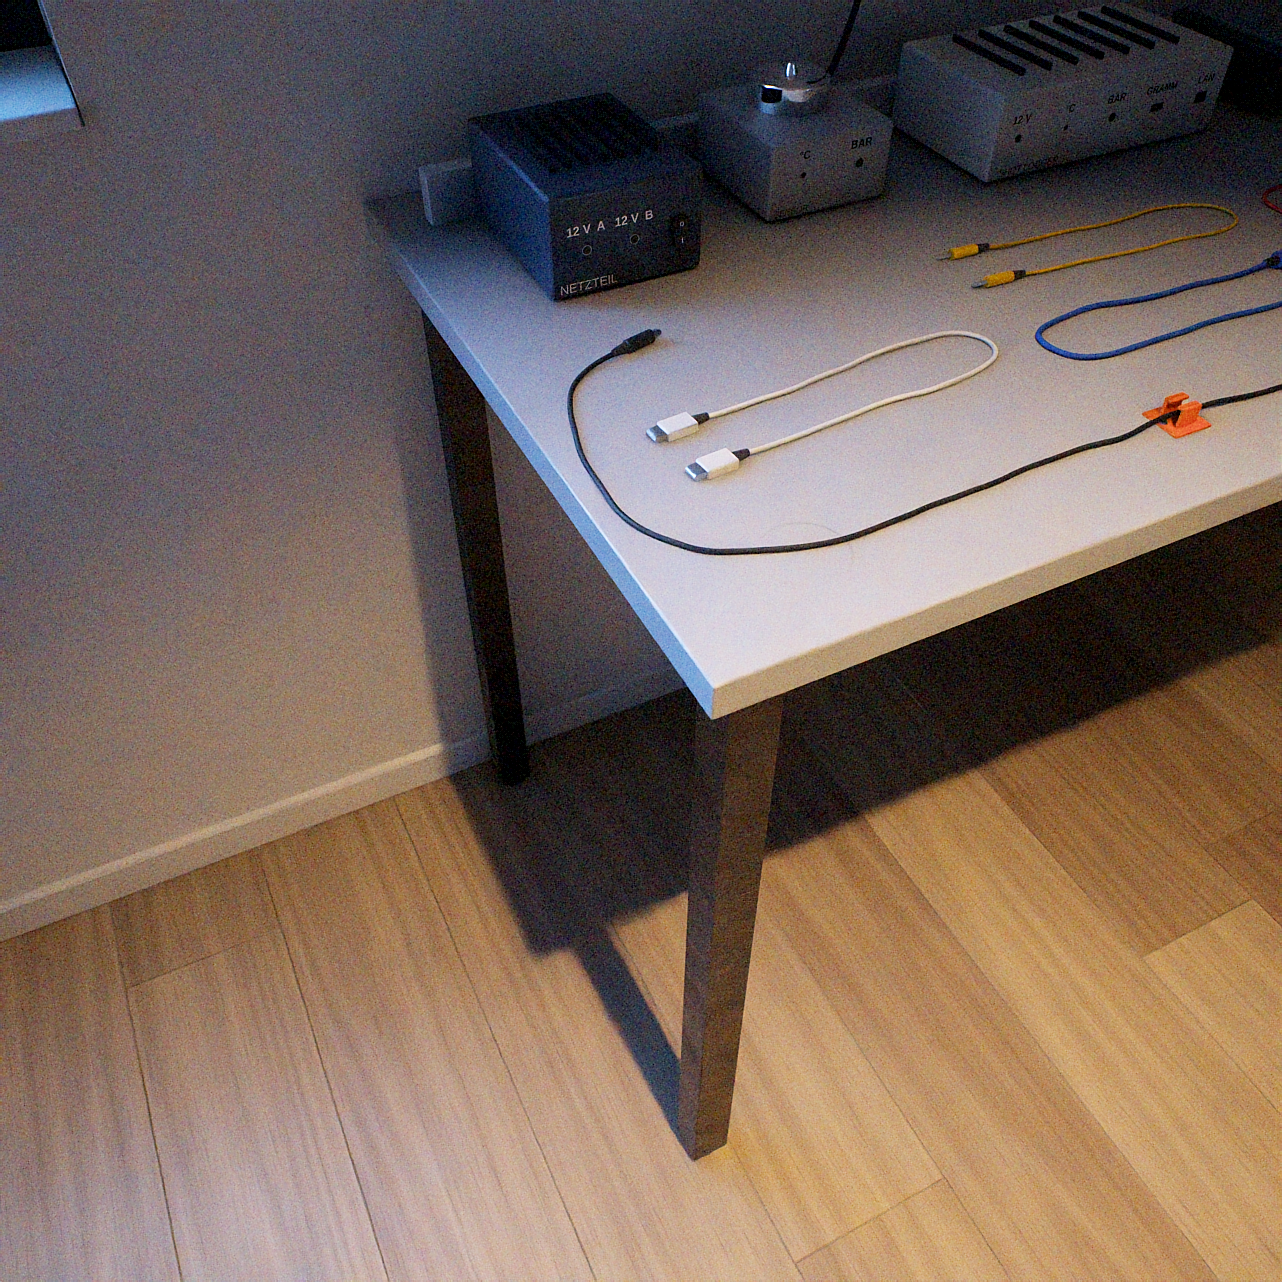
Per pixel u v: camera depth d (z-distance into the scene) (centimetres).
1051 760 158.9
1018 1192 119.0
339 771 148.0
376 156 99.1
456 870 146.4
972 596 66.3
